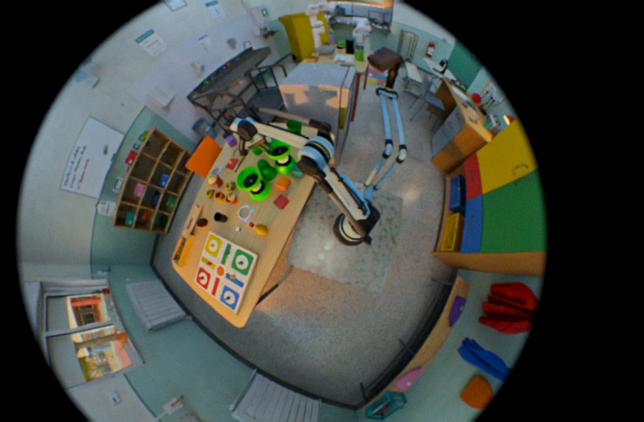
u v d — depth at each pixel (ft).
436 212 3.032
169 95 2.931
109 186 2.929
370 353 3.159
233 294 2.076
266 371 3.995
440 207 2.979
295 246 2.092
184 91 3.524
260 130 1.094
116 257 4.110
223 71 3.961
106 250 3.506
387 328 3.155
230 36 2.381
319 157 0.794
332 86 1.562
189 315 4.978
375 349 3.137
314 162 0.832
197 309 5.115
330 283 3.871
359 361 3.208
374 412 1.468
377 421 1.399
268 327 4.205
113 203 3.123
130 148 3.099
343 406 2.752
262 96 4.397
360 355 3.246
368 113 3.986
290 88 1.897
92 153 1.608
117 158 2.768
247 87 6.111
